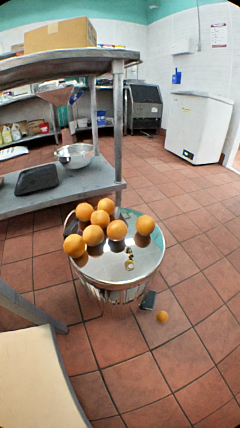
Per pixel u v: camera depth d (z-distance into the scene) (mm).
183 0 714
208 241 858
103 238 380
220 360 388
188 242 859
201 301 599
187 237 888
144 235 371
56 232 926
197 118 1365
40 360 277
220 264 735
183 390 325
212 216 1027
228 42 839
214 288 640
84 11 1237
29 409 154
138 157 1852
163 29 1495
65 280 693
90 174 938
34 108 2295
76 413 175
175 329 520
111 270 316
